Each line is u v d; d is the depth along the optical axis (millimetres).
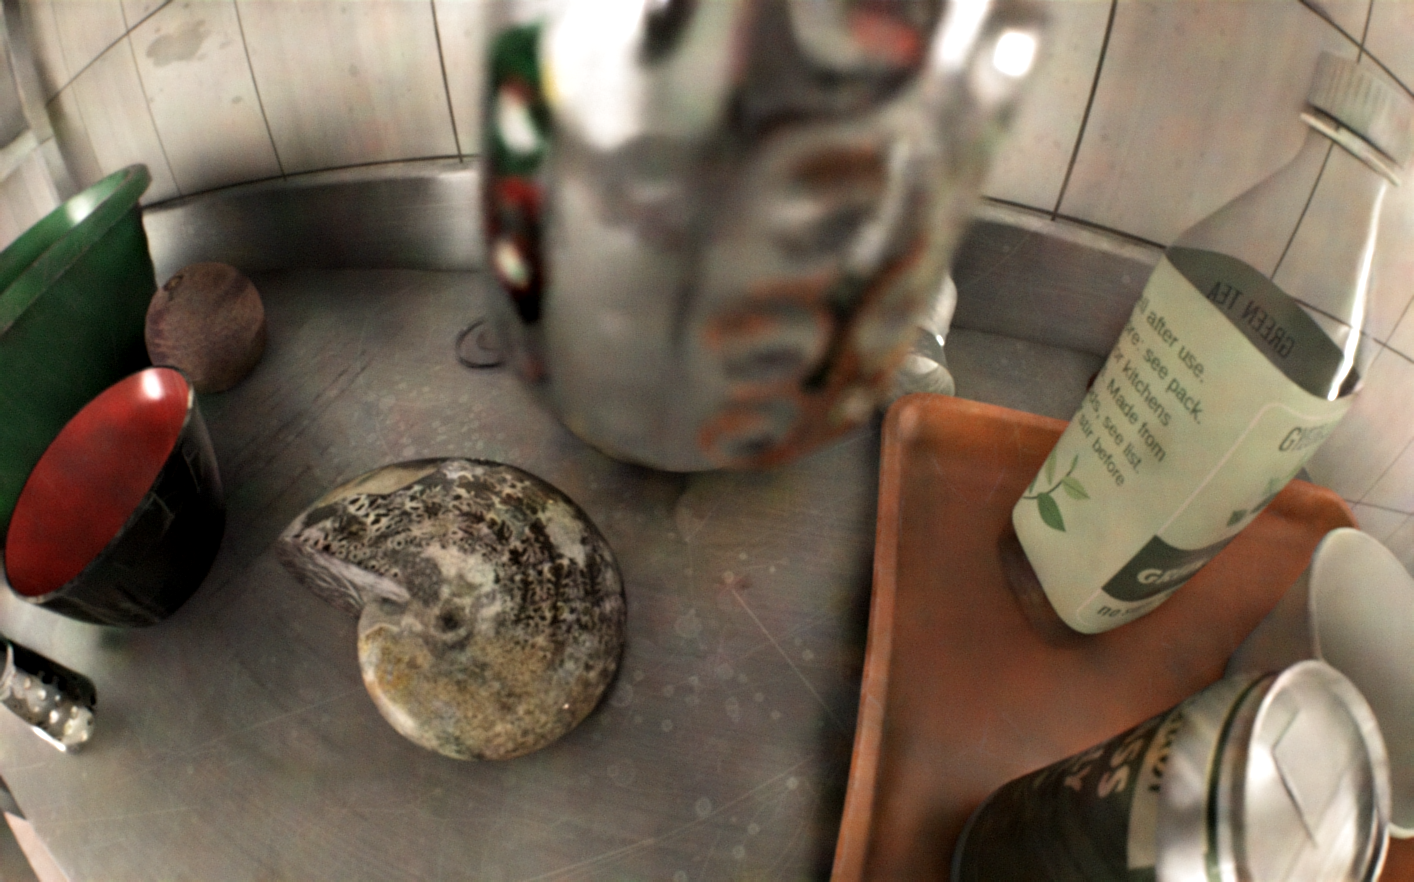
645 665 188
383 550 158
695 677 185
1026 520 189
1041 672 177
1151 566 131
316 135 331
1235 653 162
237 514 224
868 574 213
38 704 102
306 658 178
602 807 152
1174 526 120
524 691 147
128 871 93
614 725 172
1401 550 378
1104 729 158
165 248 405
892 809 147
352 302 354
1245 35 160
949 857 135
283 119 321
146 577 144
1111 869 62
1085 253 270
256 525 220
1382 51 104
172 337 227
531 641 156
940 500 235
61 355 184
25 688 97
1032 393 289
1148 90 211
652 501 238
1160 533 124
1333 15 114
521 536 175
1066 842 79
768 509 236
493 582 165
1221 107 197
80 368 203
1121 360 135
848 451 258
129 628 154
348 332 328
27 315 150
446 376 295
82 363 204
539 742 146
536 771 159
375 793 147
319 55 281
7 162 244
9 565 107
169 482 151
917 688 177
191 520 168
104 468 186
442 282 366
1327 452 331
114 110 304
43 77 251
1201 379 105
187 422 166
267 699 163
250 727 154
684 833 147
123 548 129
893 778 154
